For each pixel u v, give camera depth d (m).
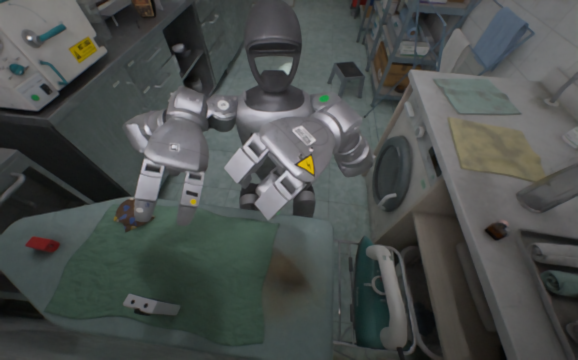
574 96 0.916
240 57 2.906
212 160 1.878
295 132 0.241
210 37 2.003
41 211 1.240
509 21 1.164
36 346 0.552
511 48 1.171
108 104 1.062
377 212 1.442
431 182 0.889
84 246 0.583
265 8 0.370
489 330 0.725
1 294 0.790
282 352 0.469
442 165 0.756
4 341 0.552
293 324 0.498
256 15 0.371
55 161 1.055
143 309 0.404
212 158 1.891
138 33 1.229
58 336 0.723
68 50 0.878
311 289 0.541
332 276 0.561
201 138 0.341
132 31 1.242
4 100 0.779
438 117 0.879
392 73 2.247
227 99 0.530
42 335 0.700
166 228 0.619
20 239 0.590
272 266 0.570
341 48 3.140
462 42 1.409
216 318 0.500
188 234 0.611
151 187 0.302
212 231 0.617
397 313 0.413
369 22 3.000
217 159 1.886
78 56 0.918
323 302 0.525
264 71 0.498
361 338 0.469
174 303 0.499
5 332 0.660
